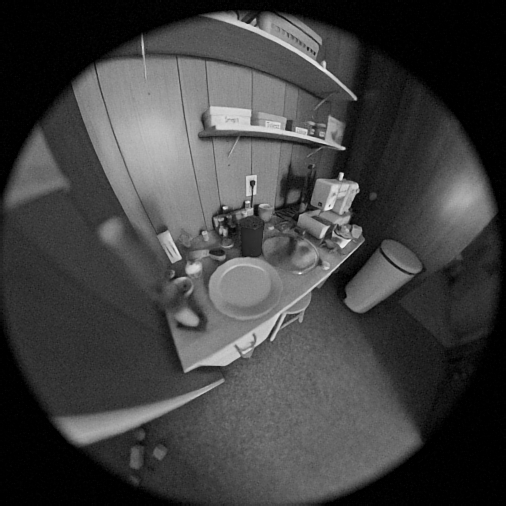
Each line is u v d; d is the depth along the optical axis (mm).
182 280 467
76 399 54
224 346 329
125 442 369
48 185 91
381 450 306
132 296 279
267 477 324
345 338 923
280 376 774
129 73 151
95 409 64
